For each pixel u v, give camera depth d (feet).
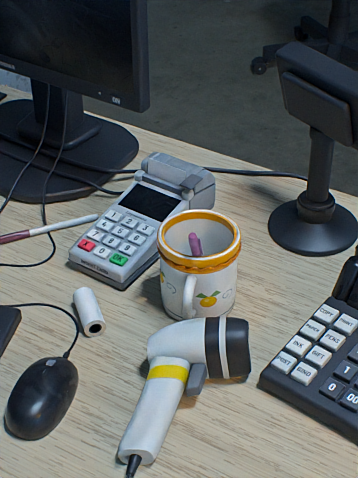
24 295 3.575
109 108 10.612
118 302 3.528
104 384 3.212
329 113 3.329
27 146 4.245
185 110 10.526
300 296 3.522
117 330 3.413
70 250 3.625
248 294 3.540
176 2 12.694
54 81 3.736
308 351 3.160
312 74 3.324
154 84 10.998
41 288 3.603
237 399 3.141
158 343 3.115
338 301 3.295
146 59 3.443
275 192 4.033
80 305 3.417
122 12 3.325
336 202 3.965
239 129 10.187
